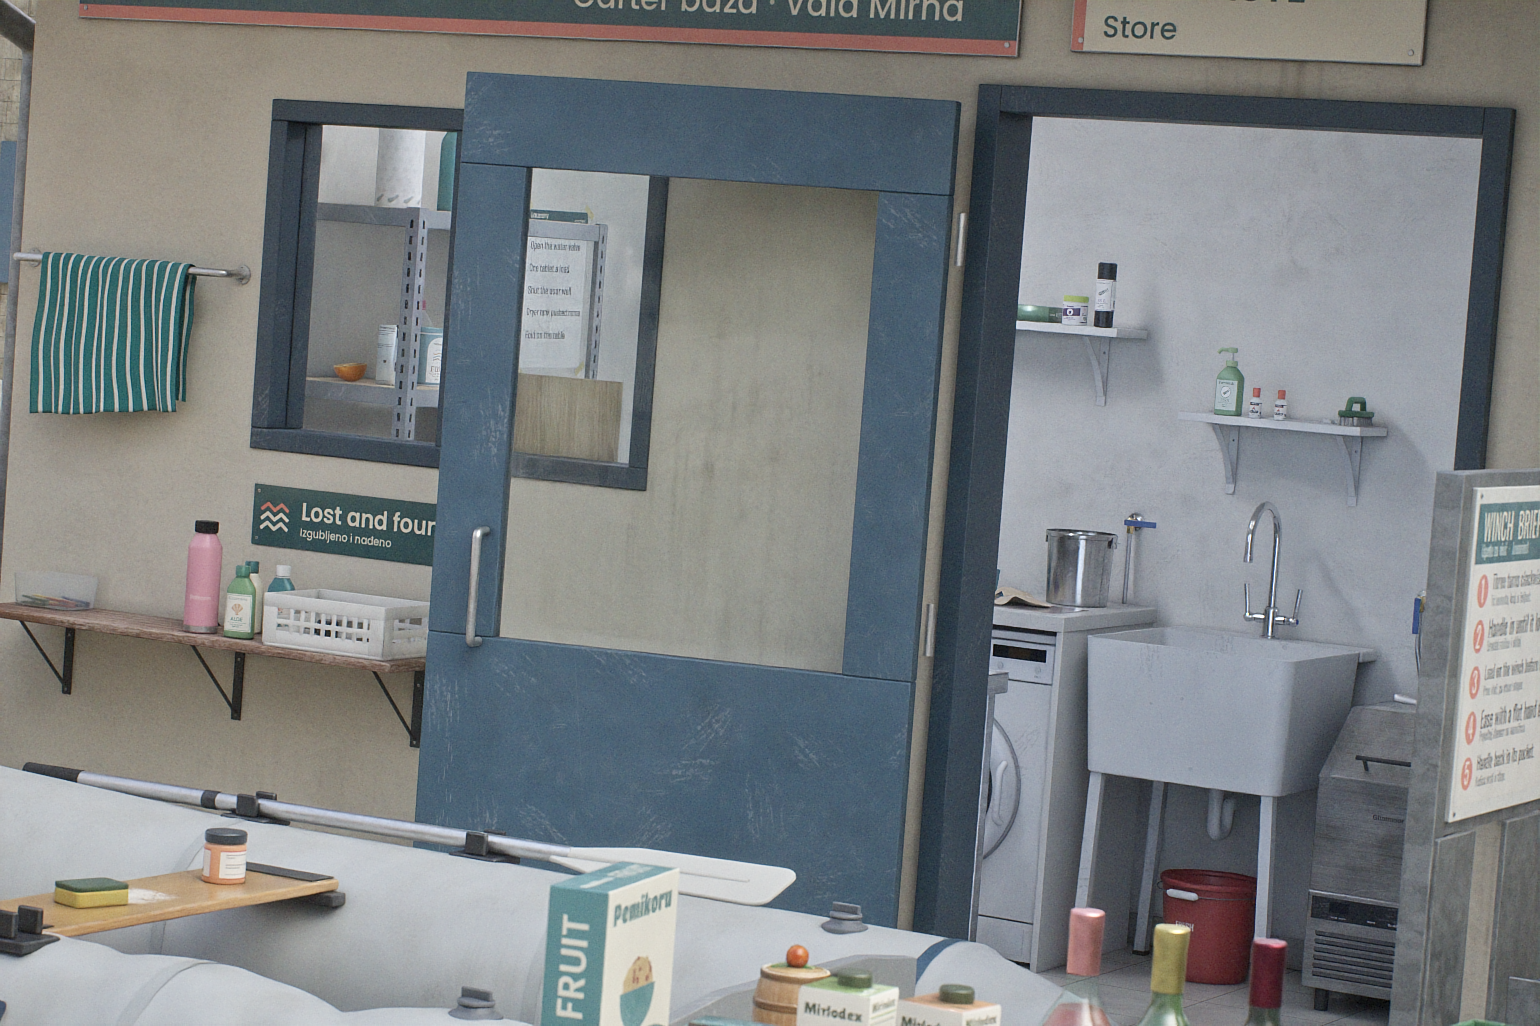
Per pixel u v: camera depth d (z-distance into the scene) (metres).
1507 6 6.804
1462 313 9.682
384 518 8.027
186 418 8.284
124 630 8.075
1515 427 6.812
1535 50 6.780
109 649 8.402
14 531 8.529
